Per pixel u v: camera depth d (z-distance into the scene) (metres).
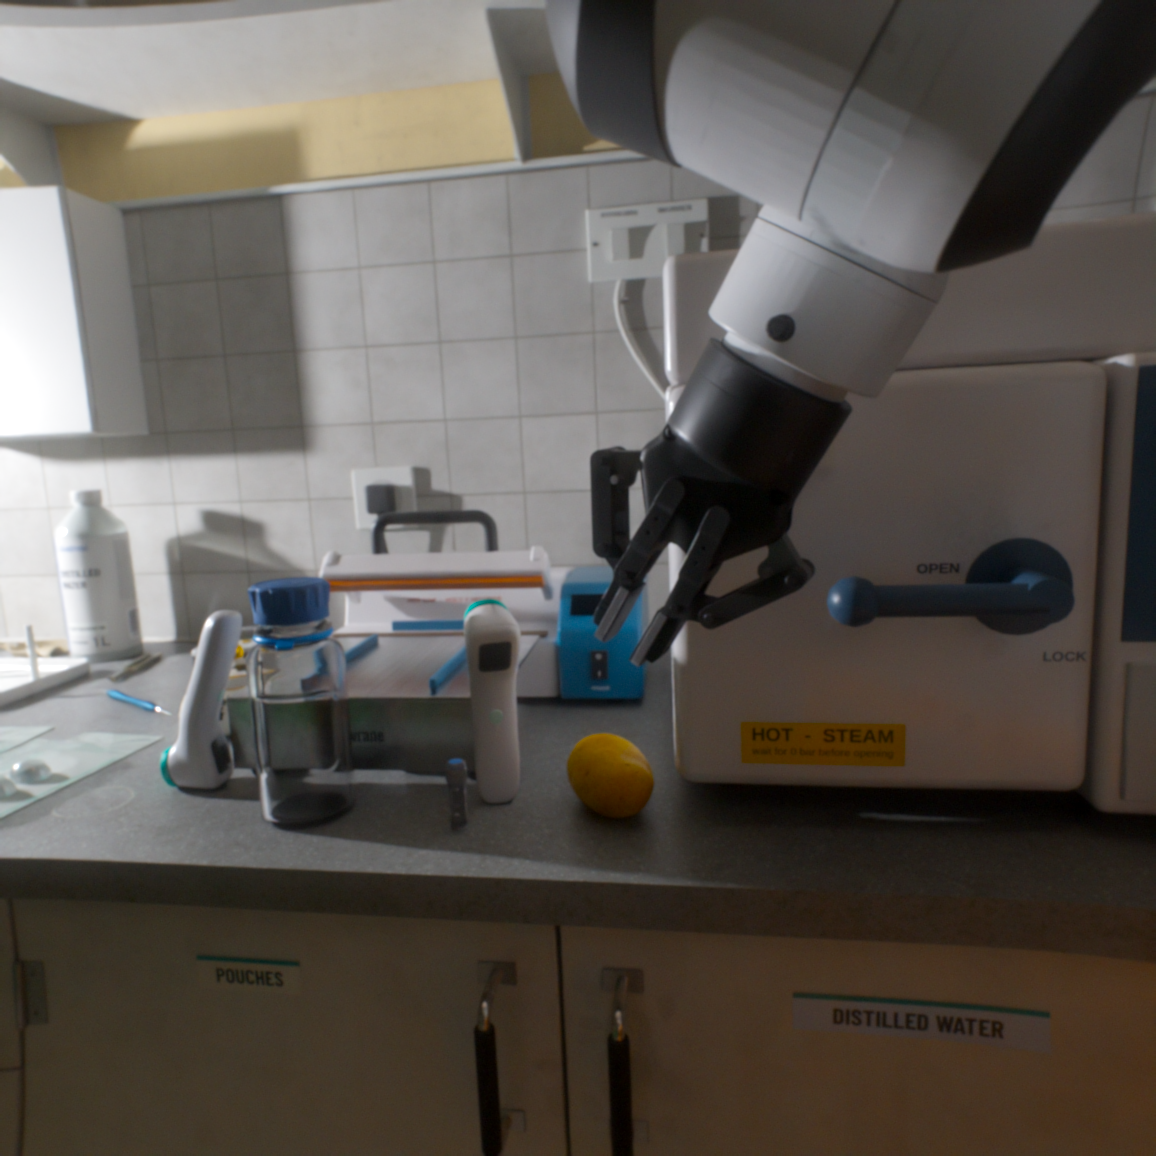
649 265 1.008
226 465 1.148
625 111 0.276
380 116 1.049
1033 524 0.490
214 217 1.095
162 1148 0.616
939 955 0.500
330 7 0.844
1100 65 0.226
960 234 0.252
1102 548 0.496
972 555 0.499
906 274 0.333
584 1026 0.546
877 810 0.572
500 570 0.824
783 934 0.482
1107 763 0.506
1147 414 0.470
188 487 1.163
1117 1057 0.493
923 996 0.506
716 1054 0.534
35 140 1.101
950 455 0.492
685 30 0.248
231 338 1.118
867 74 0.234
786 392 0.362
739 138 0.263
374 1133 0.586
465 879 0.509
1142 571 0.484
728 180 0.286
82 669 1.023
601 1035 0.545
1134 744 0.497
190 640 1.197
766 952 0.518
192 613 1.193
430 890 0.514
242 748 0.670
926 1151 0.522
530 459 1.079
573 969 0.541
